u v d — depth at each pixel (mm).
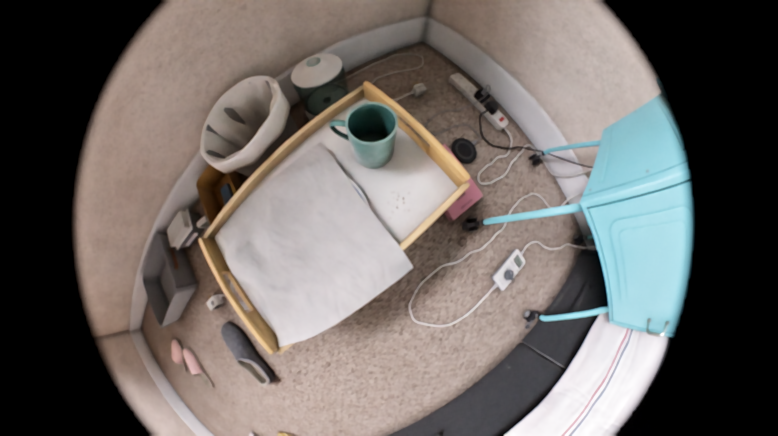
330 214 337
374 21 444
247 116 413
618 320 155
